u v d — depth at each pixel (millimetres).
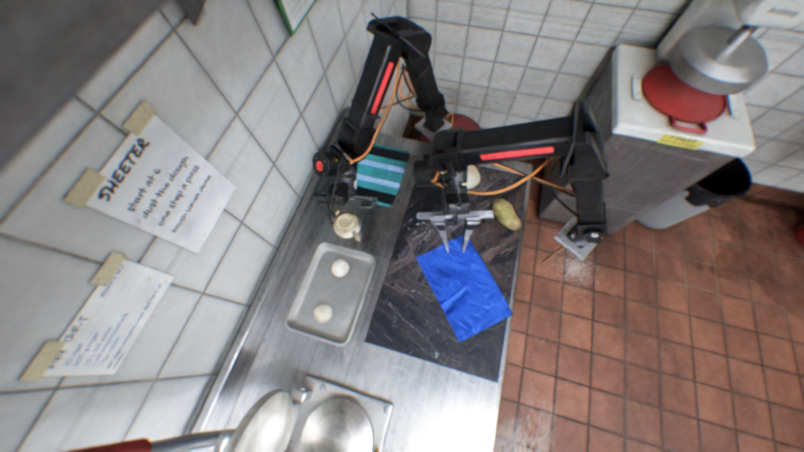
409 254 824
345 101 942
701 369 1403
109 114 342
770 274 1572
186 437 424
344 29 825
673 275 1588
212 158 499
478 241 833
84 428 398
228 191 549
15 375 315
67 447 383
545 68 1388
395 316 758
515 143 501
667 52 1084
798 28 1005
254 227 652
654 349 1445
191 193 473
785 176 1539
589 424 1330
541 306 1546
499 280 786
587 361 1434
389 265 813
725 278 1572
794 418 1310
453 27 1337
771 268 1585
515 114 1675
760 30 1040
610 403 1360
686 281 1573
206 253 537
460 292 775
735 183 1384
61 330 347
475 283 783
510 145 505
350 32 863
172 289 484
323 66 766
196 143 463
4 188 275
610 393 1376
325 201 791
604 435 1311
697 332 1469
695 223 1704
